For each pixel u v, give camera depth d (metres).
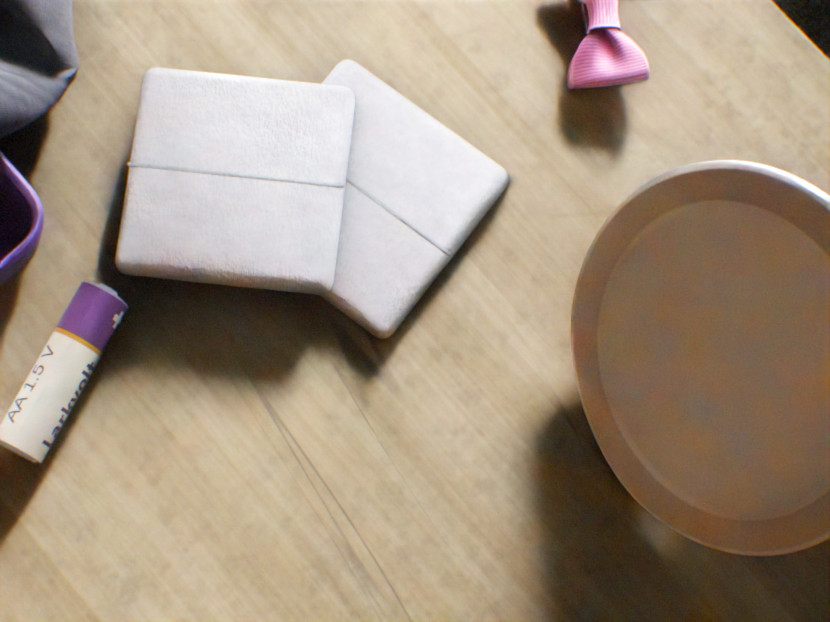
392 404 0.472
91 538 0.462
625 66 0.485
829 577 0.462
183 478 0.466
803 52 0.497
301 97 0.478
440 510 0.465
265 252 0.467
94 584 0.459
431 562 0.462
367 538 0.463
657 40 0.498
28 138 0.489
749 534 0.437
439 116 0.491
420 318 0.477
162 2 0.499
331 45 0.496
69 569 0.460
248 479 0.466
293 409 0.471
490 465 0.468
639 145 0.490
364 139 0.482
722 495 0.441
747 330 0.428
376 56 0.496
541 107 0.492
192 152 0.474
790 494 0.427
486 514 0.465
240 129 0.475
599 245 0.454
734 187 0.423
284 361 0.474
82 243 0.482
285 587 0.460
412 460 0.468
